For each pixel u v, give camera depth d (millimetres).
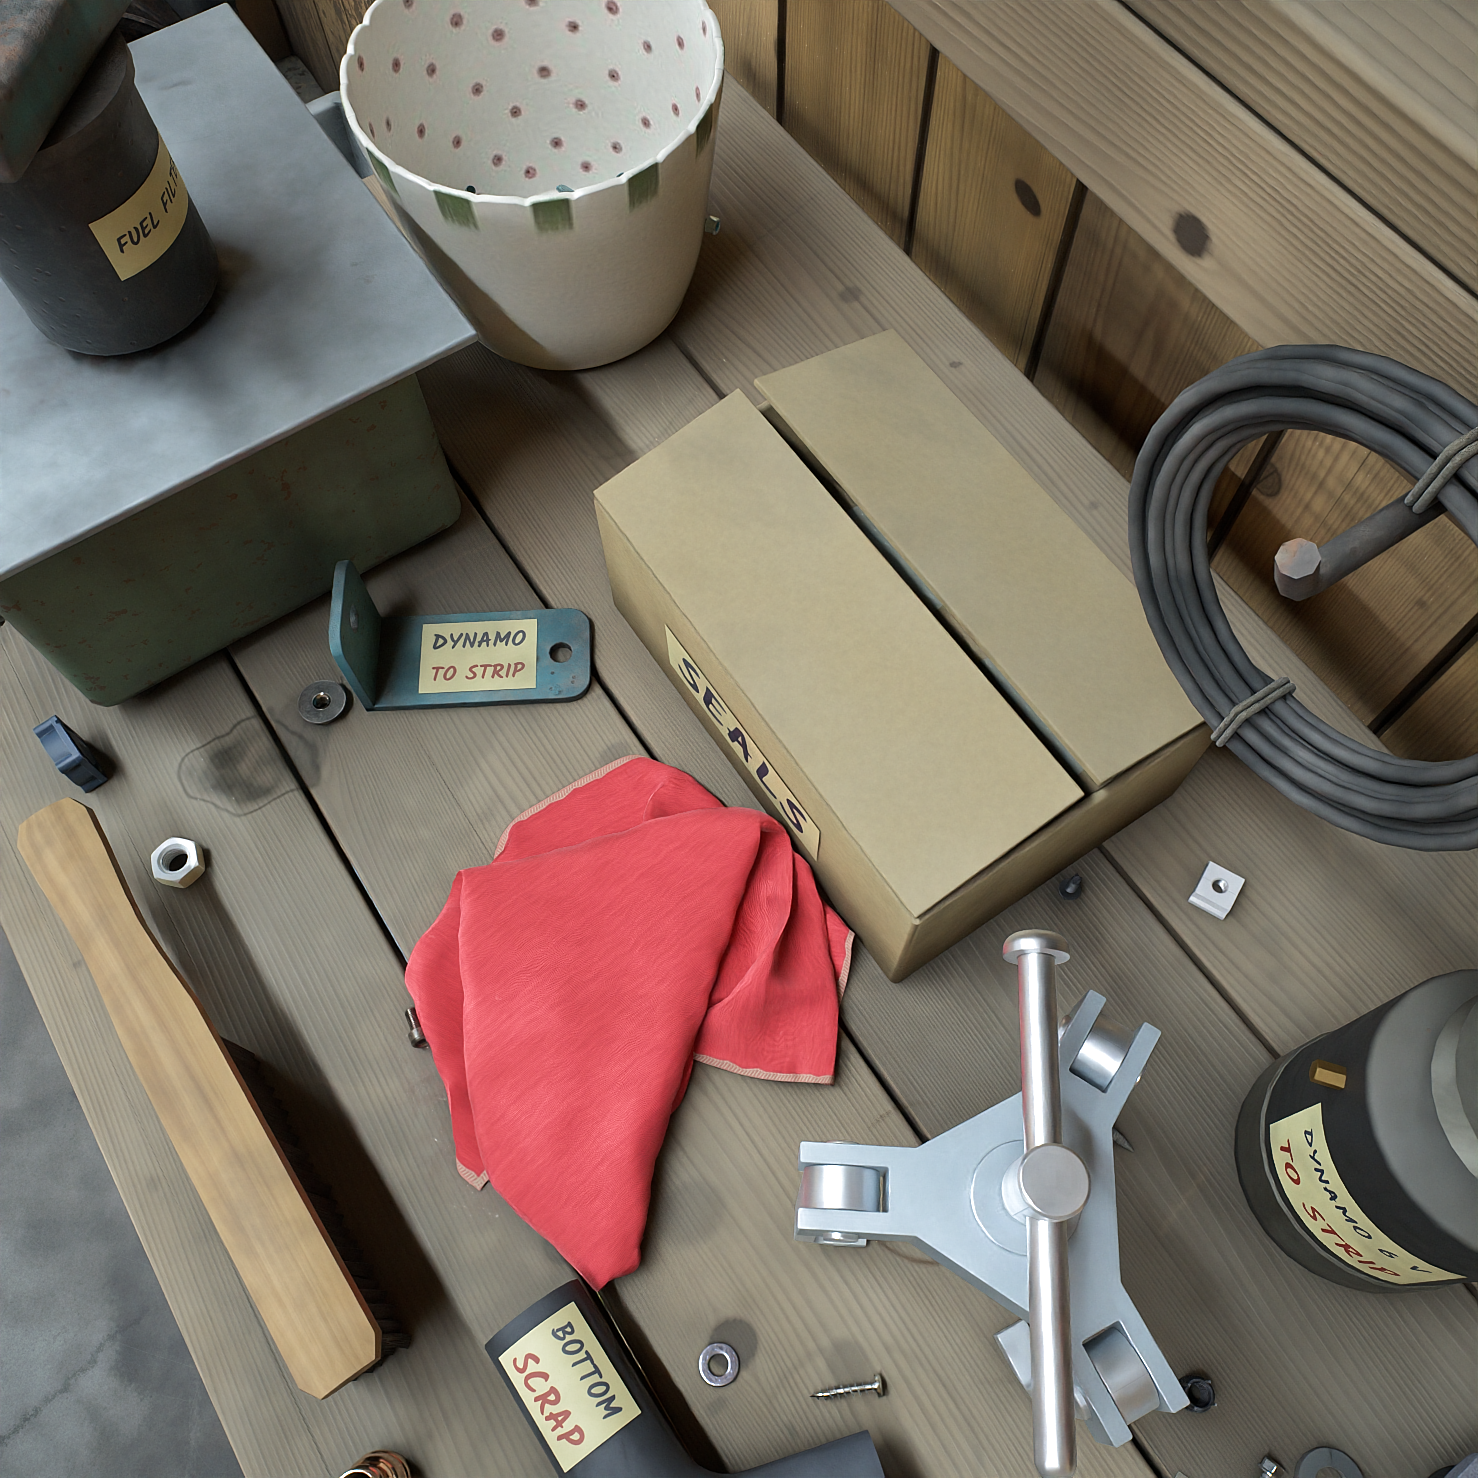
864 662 577
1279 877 653
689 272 765
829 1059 606
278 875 661
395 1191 596
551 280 695
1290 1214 542
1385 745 719
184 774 686
